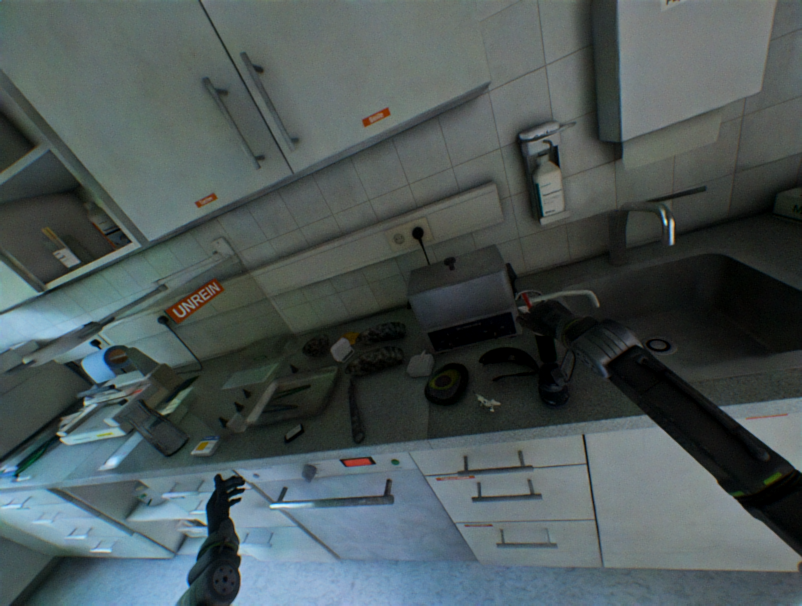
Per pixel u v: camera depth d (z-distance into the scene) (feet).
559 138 2.463
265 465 2.596
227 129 1.998
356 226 3.400
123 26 1.762
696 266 2.689
